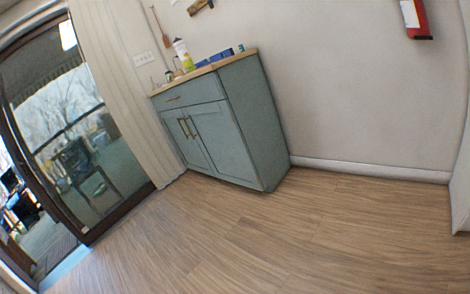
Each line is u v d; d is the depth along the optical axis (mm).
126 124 1367
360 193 847
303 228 838
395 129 680
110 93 1244
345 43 649
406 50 463
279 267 700
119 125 1356
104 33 1114
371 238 604
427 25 285
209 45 1179
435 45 340
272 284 635
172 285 760
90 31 1033
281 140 1195
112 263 982
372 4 455
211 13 998
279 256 753
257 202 1136
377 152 814
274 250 793
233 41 1041
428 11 280
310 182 1100
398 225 568
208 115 1014
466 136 335
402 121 634
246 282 685
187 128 1164
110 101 1267
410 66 485
